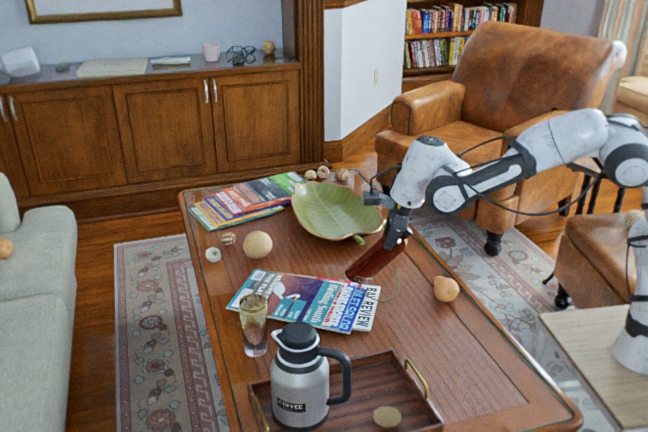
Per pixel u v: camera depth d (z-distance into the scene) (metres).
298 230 2.118
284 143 3.406
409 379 1.409
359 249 2.004
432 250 1.980
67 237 2.206
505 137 1.416
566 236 2.417
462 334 1.618
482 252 2.949
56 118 2.982
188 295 2.639
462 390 1.436
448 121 3.350
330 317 1.632
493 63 3.257
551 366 2.239
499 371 1.492
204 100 3.161
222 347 1.569
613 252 2.140
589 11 4.784
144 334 2.407
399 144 3.069
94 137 3.078
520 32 3.235
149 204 3.295
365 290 1.753
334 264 1.924
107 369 2.239
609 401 1.514
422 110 3.162
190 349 2.327
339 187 2.300
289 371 1.244
